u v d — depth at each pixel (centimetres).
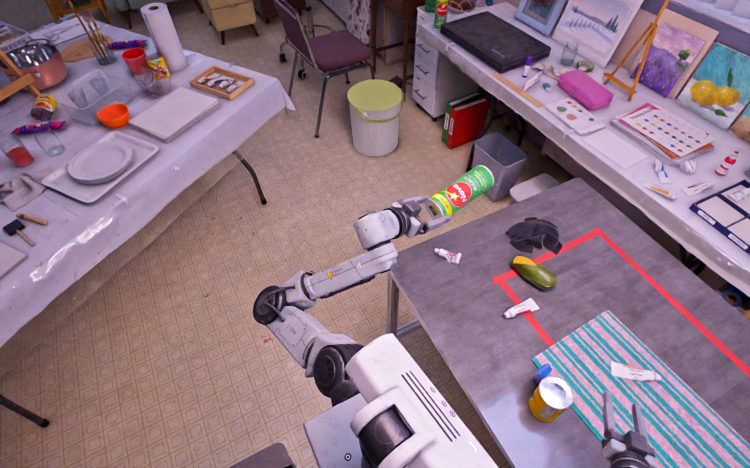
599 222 147.8
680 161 162.6
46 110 183.4
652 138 169.4
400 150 285.6
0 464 165.7
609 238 143.2
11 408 159.6
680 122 176.1
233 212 250.2
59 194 158.2
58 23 248.5
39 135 181.0
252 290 215.8
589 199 154.9
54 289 144.0
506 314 122.7
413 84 304.9
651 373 110.6
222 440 170.8
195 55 223.8
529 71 208.3
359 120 263.0
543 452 101.5
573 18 217.5
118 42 226.6
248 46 378.1
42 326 203.5
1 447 169.6
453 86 290.2
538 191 237.3
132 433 172.7
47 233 146.2
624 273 134.1
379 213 87.3
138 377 187.4
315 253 230.7
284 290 96.2
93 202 155.6
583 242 142.1
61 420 176.0
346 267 89.7
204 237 238.2
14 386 185.2
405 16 274.4
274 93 208.6
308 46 252.9
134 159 170.1
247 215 248.7
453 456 47.3
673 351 117.5
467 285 131.5
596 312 125.3
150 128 179.6
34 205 154.7
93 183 158.8
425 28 238.1
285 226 243.1
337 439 66.8
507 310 124.0
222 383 185.6
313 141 292.2
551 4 225.9
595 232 144.8
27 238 143.7
